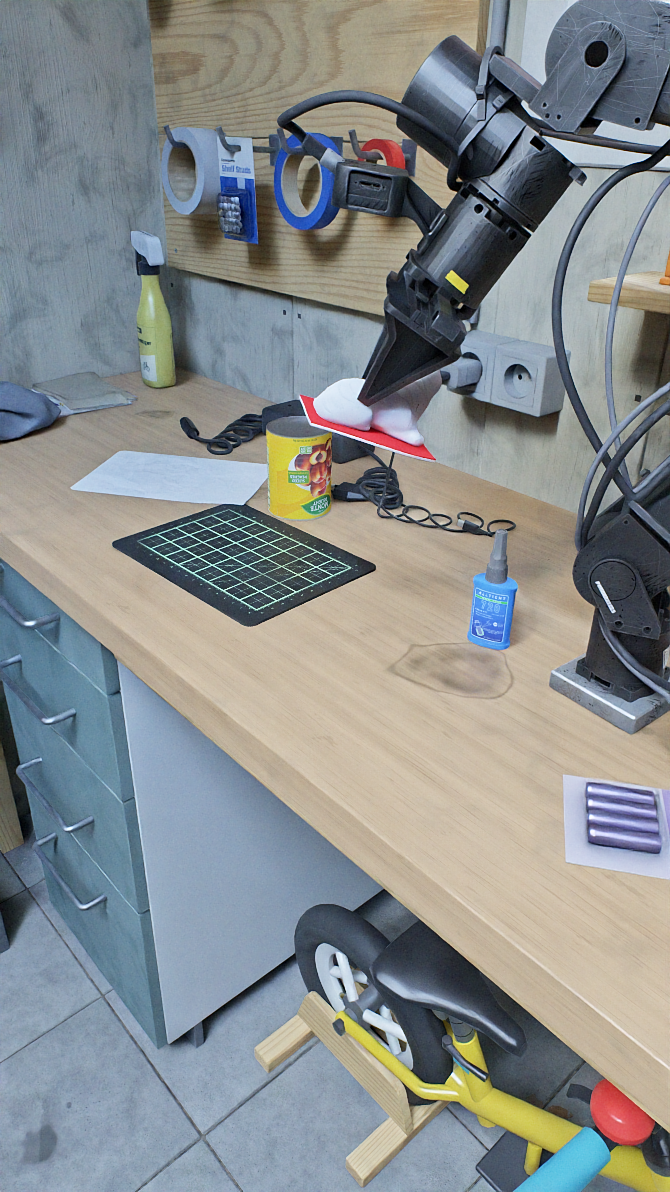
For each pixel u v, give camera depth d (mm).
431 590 844
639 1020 442
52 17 1249
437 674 716
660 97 482
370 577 866
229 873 1223
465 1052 1045
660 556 596
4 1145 1213
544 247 939
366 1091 1287
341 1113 1258
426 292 576
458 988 1011
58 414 1270
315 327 1267
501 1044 963
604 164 852
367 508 1020
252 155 1120
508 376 984
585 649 753
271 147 1177
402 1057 1211
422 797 585
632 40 472
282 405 1234
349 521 986
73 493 1049
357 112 1053
